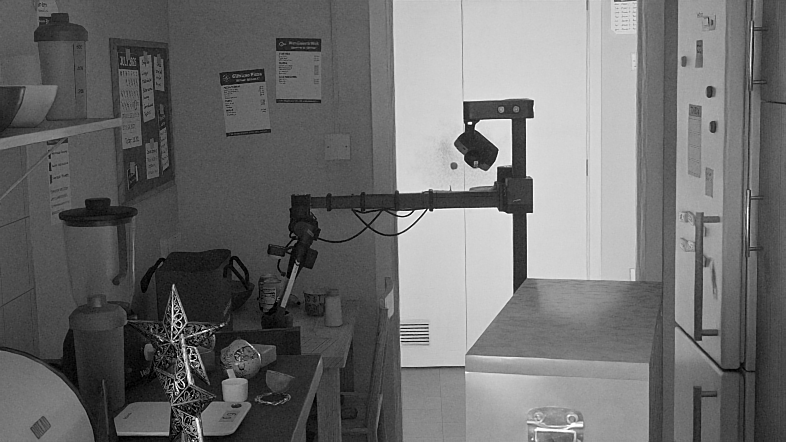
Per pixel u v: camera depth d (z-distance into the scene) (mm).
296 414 1966
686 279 3302
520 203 3138
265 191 3745
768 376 2782
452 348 5644
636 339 1699
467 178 5528
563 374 1598
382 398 3658
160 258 3243
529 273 5583
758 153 2857
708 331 2959
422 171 5529
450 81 5467
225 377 2213
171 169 3633
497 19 5422
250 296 3794
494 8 5415
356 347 3808
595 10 5389
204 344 2332
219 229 3767
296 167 3732
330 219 3752
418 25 5435
